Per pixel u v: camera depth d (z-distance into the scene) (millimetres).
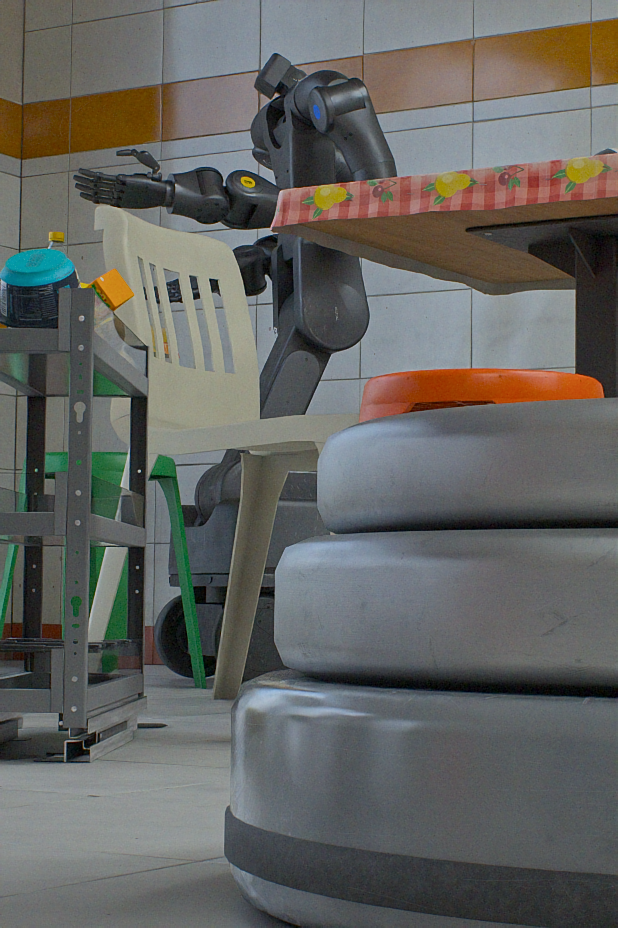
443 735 1000
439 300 5021
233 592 3593
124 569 3845
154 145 5498
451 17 5054
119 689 2487
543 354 4868
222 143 5385
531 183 2688
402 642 1055
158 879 1308
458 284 4997
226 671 3621
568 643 992
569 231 2909
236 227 4126
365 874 1026
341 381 5151
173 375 3375
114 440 5506
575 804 959
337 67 5215
